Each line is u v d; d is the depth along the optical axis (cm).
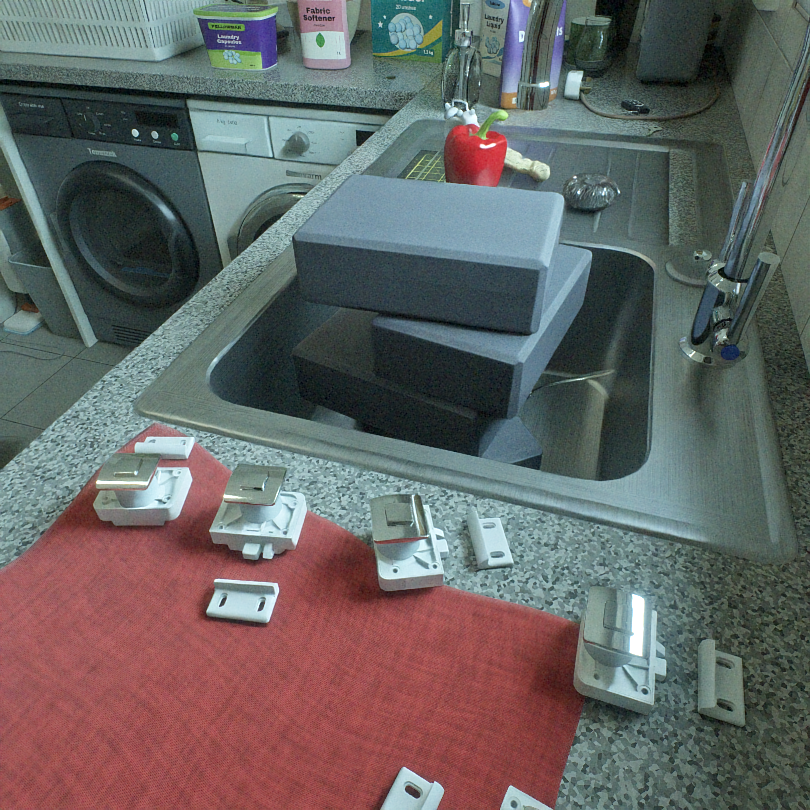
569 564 41.3
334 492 46.4
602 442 76.7
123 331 212.9
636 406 59.6
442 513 44.7
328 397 68.9
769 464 47.3
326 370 66.3
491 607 38.9
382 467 47.8
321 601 39.4
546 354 61.1
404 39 149.4
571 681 35.2
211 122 152.5
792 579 40.1
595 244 75.8
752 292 46.0
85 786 31.6
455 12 147.1
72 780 31.8
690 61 124.9
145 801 31.1
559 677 35.4
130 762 32.5
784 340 60.2
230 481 41.4
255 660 36.5
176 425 52.3
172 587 40.4
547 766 31.9
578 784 31.4
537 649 36.7
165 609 39.2
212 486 46.9
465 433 60.8
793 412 52.3
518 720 33.7
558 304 59.9
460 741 33.0
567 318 65.4
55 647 37.4
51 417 191.3
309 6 137.8
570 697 34.5
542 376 87.1
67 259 199.3
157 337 62.4
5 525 44.5
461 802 30.8
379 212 58.0
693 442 49.4
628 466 55.7
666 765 32.0
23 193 183.3
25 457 49.7
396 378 61.2
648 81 130.9
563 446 76.5
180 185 167.5
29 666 36.5
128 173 168.5
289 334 72.0
